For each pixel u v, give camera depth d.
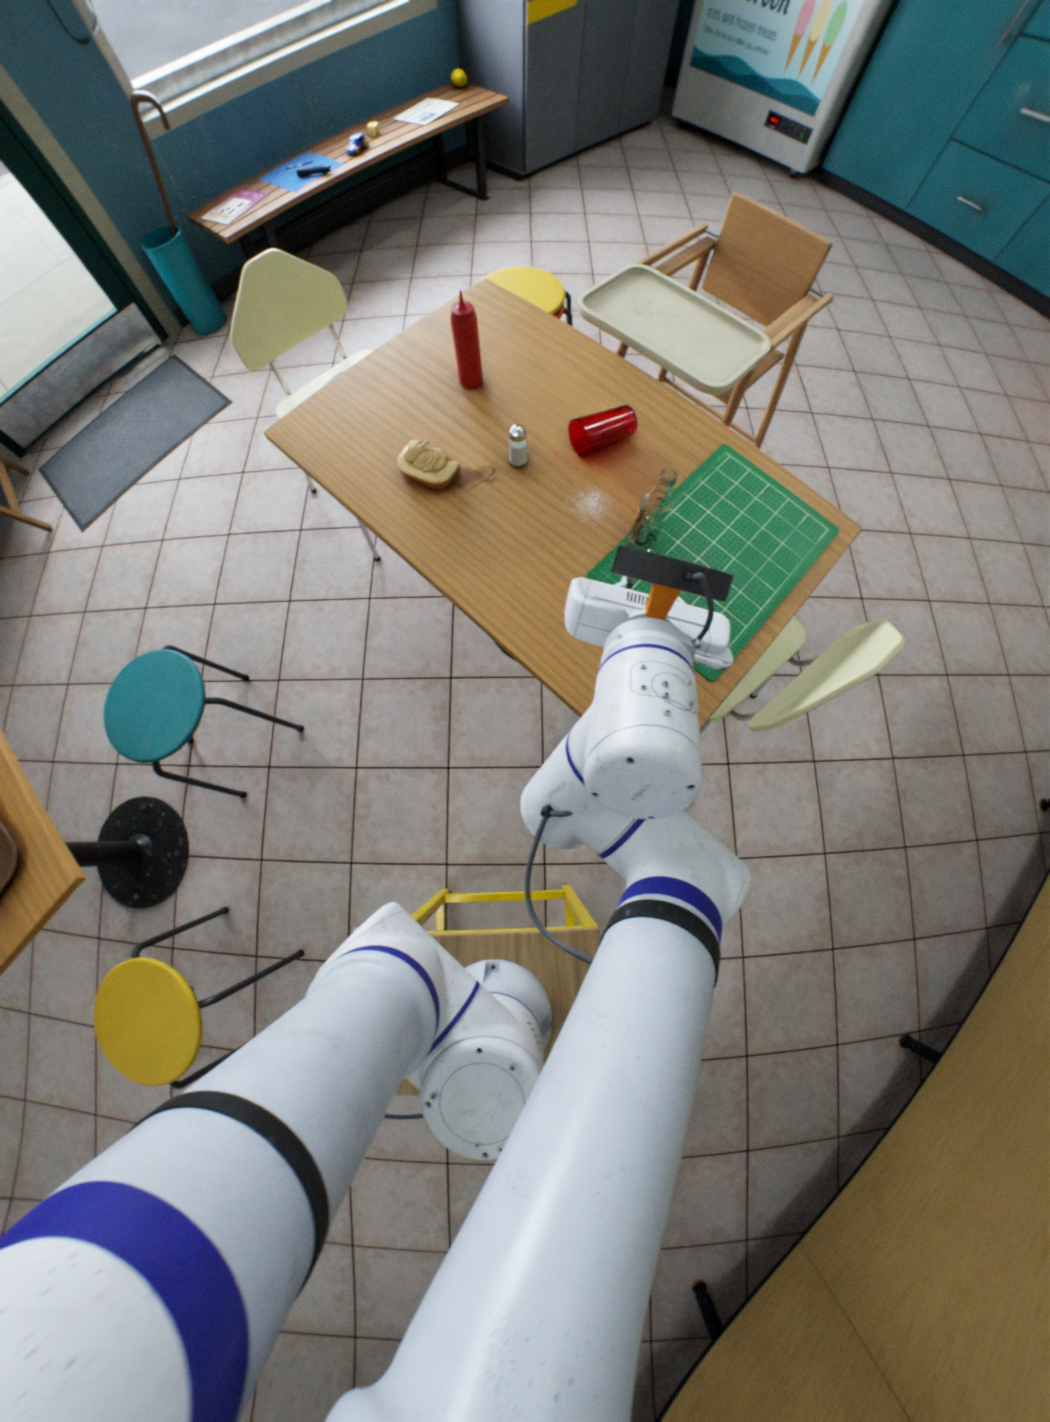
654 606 0.513
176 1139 0.192
